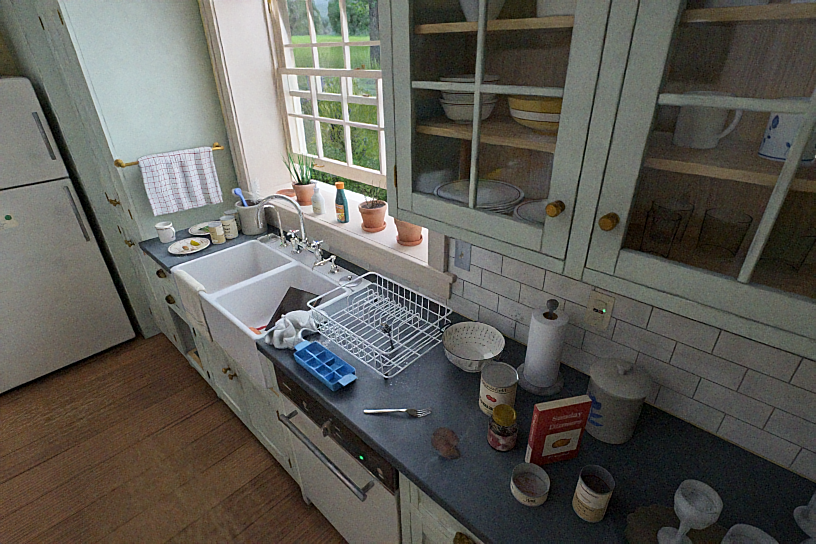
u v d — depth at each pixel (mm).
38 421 2341
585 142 743
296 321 1523
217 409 2400
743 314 668
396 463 1047
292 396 1439
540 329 1150
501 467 1018
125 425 2307
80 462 2101
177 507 1886
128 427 2294
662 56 619
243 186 2496
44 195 2341
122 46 1951
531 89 778
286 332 1451
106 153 2167
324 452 1439
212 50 2148
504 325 1469
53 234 2427
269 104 2382
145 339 2996
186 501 1911
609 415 1030
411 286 1754
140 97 2066
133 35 1967
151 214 2273
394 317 1590
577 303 1236
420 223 1111
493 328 1365
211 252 2132
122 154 2088
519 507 929
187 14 2098
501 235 943
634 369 1046
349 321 1573
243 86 2245
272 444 1952
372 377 1304
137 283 2841
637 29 628
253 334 1512
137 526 1812
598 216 774
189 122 2265
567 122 751
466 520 911
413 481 1019
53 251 2452
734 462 1015
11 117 2144
